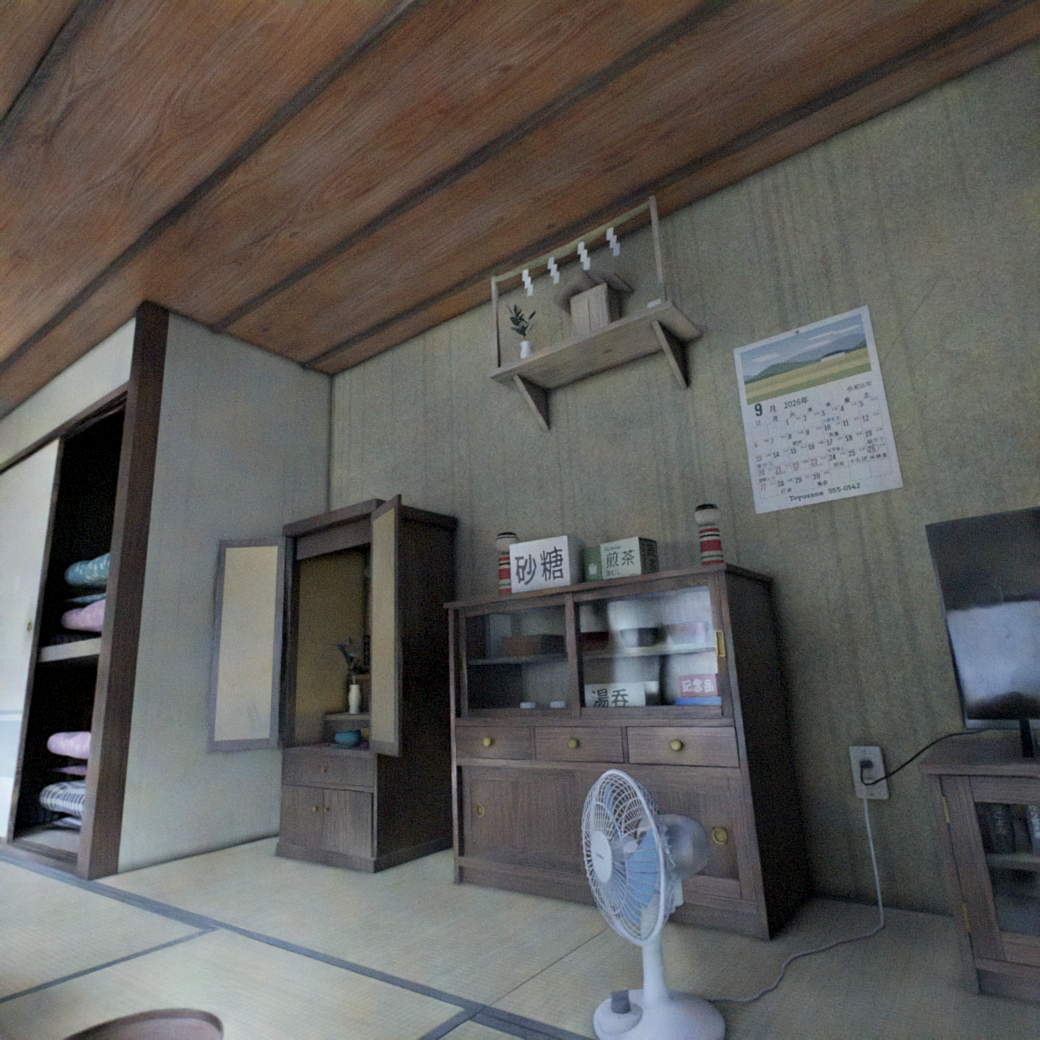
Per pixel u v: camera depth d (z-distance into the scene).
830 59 1.720
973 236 1.703
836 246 1.910
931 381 1.705
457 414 2.737
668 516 2.086
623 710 1.681
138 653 2.356
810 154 2.005
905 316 1.768
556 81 1.745
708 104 1.838
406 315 2.770
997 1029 1.019
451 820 2.342
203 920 1.690
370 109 1.802
